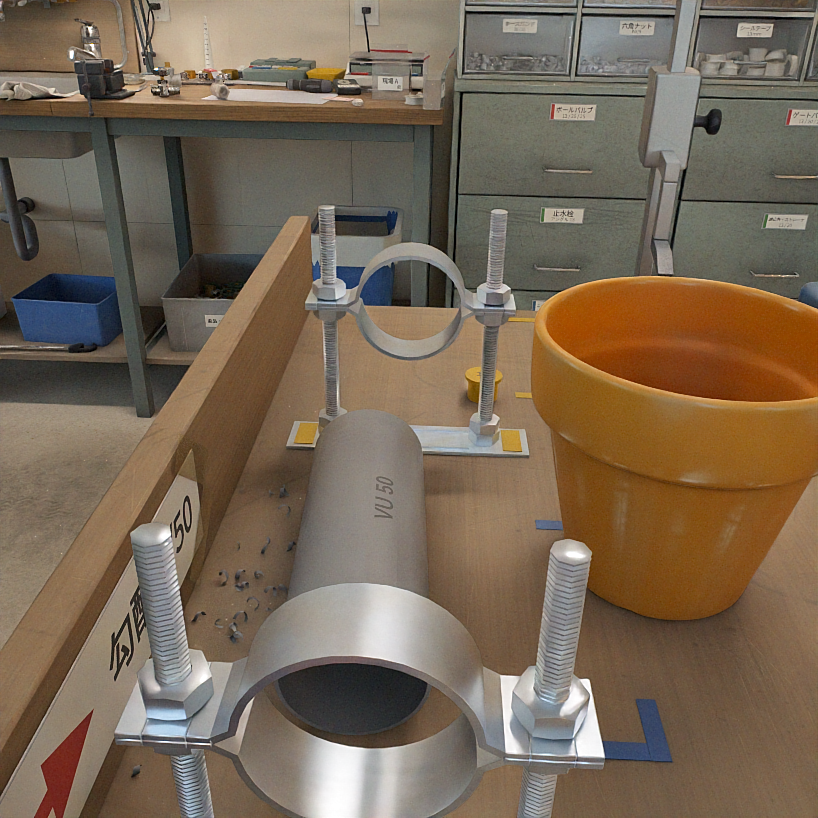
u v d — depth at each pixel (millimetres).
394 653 186
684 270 2216
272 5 2281
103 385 2453
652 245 513
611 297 409
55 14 2288
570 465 358
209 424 406
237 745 204
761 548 353
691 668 350
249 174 2508
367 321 485
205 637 362
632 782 300
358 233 2417
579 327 405
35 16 2292
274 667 189
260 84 2050
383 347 479
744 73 2076
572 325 400
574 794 295
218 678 216
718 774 304
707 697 336
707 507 324
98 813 283
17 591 1634
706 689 340
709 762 308
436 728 320
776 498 327
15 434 2186
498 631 368
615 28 2121
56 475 2012
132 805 289
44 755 239
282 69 2152
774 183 2095
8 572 1685
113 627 288
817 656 358
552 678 195
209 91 2038
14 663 242
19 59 2349
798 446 300
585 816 288
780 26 2167
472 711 190
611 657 355
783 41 2117
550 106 2033
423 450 504
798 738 319
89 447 2133
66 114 1867
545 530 436
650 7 2124
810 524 445
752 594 393
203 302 2177
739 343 407
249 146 2468
